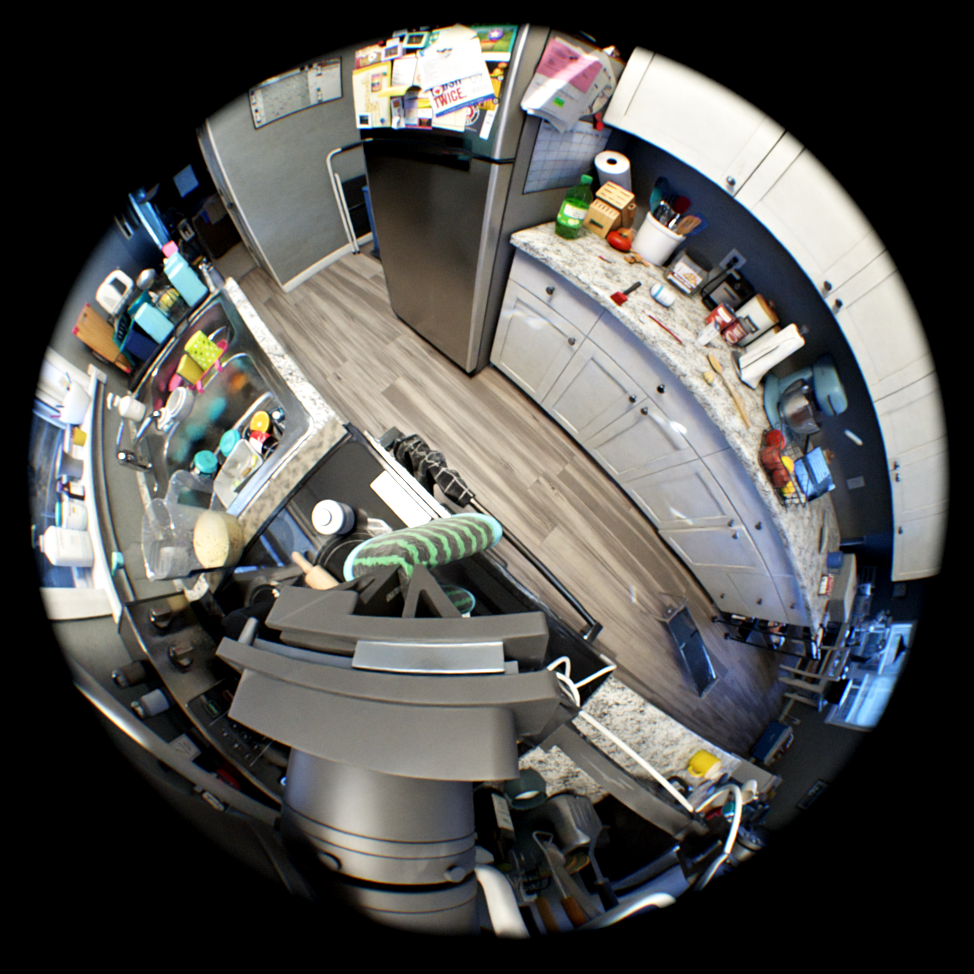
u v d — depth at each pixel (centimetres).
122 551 22.7
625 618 139.6
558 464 150.5
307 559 43.6
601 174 50.3
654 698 131.5
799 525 62.8
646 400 86.7
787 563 68.3
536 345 109.6
